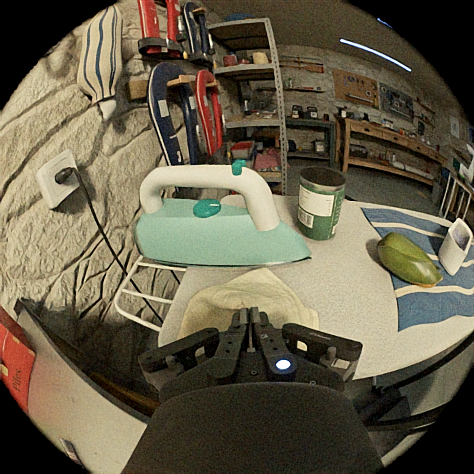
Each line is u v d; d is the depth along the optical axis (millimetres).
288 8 476
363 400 585
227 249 268
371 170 2633
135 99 407
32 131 134
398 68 865
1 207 108
